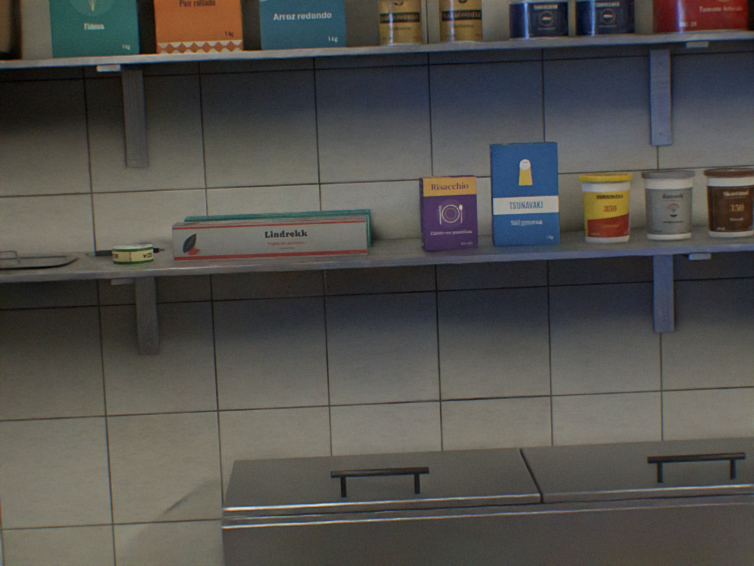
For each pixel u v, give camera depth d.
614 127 2.815
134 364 2.847
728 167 2.831
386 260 2.533
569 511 2.541
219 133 2.795
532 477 2.669
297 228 2.590
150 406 2.858
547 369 2.871
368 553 2.540
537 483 2.606
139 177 2.802
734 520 2.551
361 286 2.840
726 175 2.600
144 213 2.811
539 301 2.853
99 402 2.854
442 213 2.620
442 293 2.846
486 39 2.787
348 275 2.837
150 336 2.834
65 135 2.788
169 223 2.814
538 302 2.854
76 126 2.786
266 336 2.847
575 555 2.551
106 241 2.815
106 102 2.782
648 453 2.763
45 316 2.830
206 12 2.570
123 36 2.571
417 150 2.810
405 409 2.873
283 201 2.815
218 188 2.808
